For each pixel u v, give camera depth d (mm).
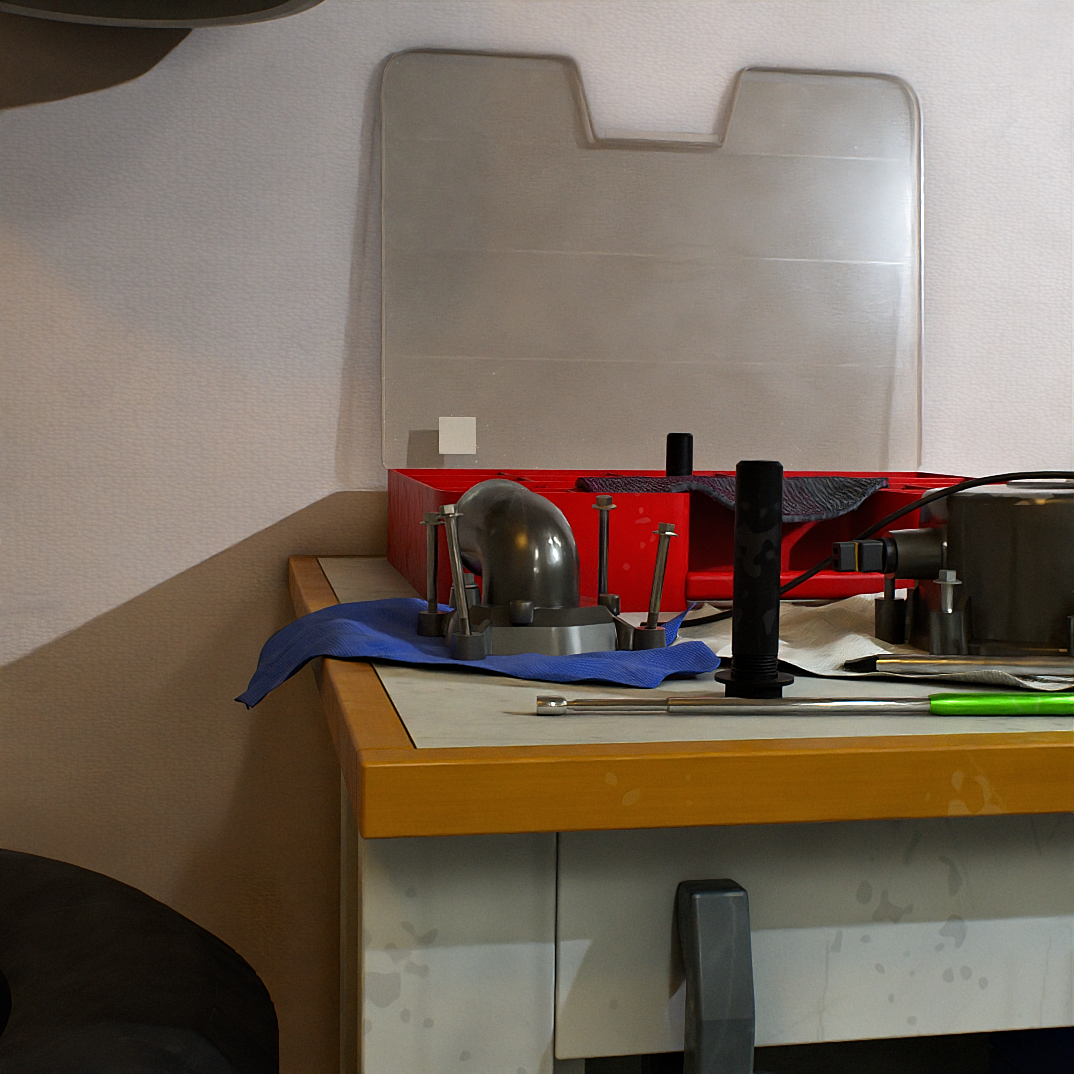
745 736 610
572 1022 627
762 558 668
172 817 1305
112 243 1258
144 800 1299
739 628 674
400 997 613
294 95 1274
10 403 1254
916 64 1370
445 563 962
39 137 1241
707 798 582
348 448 1306
